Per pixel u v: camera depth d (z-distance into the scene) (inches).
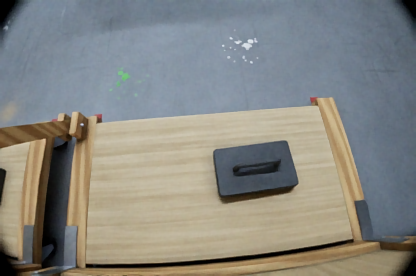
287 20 42.85
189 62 38.72
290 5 44.76
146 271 19.54
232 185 22.58
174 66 38.42
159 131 27.11
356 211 23.11
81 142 26.65
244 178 22.84
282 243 22.13
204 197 24.04
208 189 24.36
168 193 24.24
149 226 22.92
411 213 28.18
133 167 25.40
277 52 39.48
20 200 23.83
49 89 37.12
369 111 34.75
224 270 18.86
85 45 40.96
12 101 36.40
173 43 40.51
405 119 34.17
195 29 41.86
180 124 27.44
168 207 23.67
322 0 45.77
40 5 47.54
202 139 26.65
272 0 45.35
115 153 26.07
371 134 33.15
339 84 36.79
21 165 25.50
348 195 23.85
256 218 23.15
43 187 25.40
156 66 38.47
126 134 27.00
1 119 34.99
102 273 18.84
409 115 34.47
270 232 22.58
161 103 35.57
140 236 22.53
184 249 22.05
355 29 42.29
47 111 35.36
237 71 37.86
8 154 26.07
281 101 35.51
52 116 34.97
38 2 48.23
